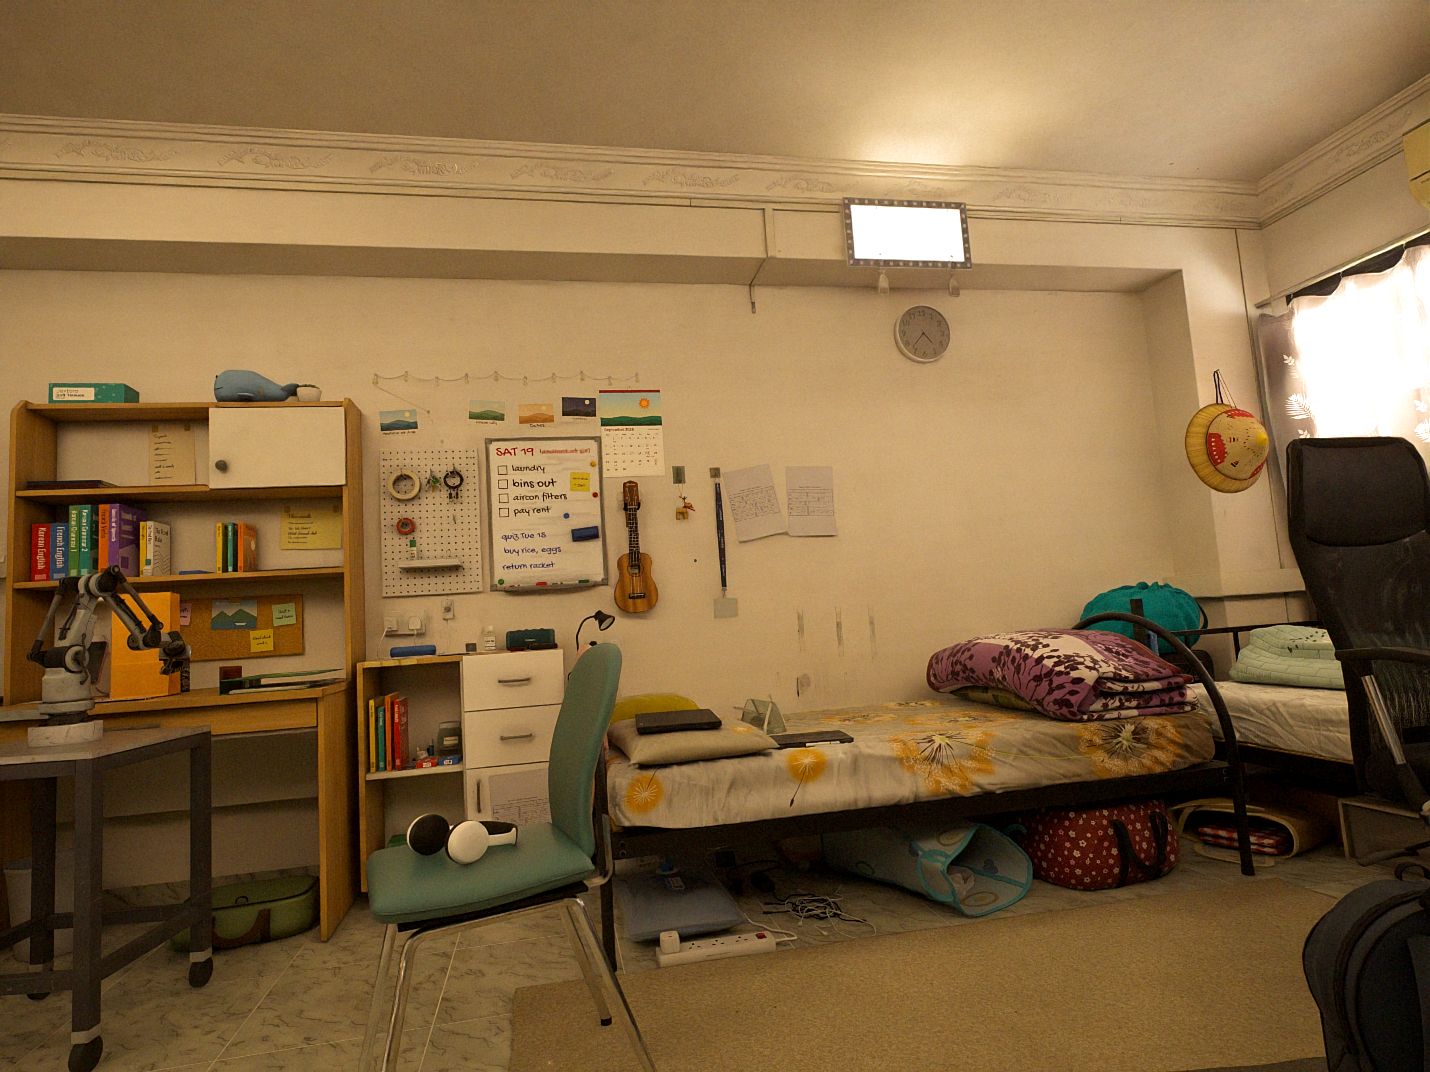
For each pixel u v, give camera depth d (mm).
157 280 3019
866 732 2544
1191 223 3643
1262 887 2316
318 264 3043
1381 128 3137
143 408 2794
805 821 2193
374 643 3028
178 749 2074
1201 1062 1494
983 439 3628
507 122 2837
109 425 2918
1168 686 2510
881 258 3292
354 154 2891
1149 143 3236
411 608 3068
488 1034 1778
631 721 2589
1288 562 3563
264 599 2953
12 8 2203
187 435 2965
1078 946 2015
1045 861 2464
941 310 3658
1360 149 3238
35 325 2921
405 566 2967
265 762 2823
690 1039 1692
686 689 3240
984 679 2845
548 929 2371
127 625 2163
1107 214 3559
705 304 3438
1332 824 2686
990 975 1890
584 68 2587
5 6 2194
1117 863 2376
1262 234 3730
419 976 2103
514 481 3188
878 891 2509
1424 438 3027
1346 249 3347
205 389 3010
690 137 2996
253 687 2508
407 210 2970
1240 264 3684
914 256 3323
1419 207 3065
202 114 2690
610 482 3272
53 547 2707
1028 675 2600
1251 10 2519
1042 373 3726
